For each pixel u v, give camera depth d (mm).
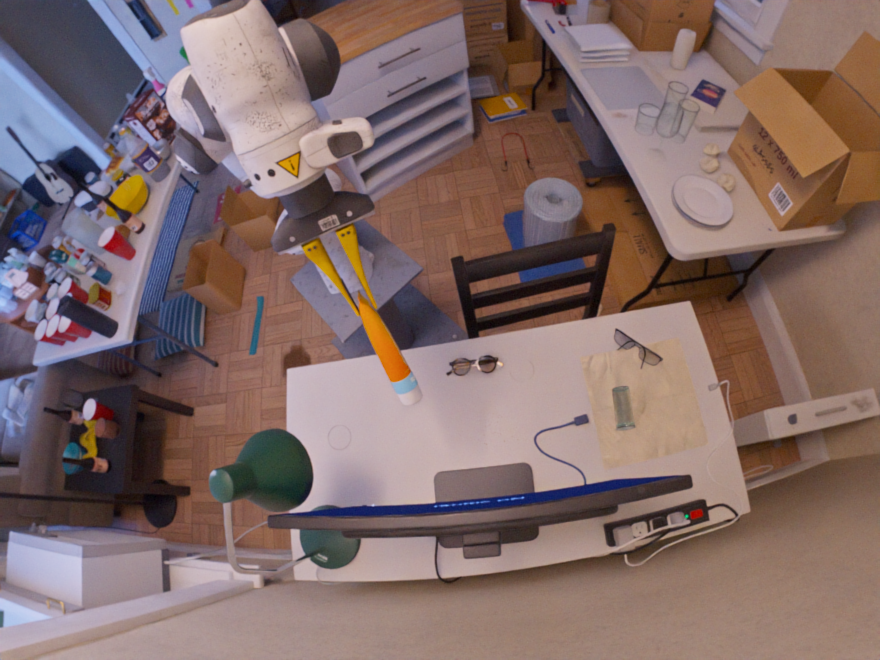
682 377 807
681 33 1070
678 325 856
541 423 832
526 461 806
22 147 2408
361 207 386
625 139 1116
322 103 1465
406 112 1784
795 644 236
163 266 2306
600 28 1274
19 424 1438
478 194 2045
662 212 986
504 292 976
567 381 858
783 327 1323
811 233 873
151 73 1698
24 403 1395
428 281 1881
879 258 797
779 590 354
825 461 1078
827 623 243
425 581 896
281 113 282
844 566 333
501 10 2134
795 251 1183
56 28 2346
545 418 835
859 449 930
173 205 2568
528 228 1560
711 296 1594
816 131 638
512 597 666
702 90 1094
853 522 453
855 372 948
